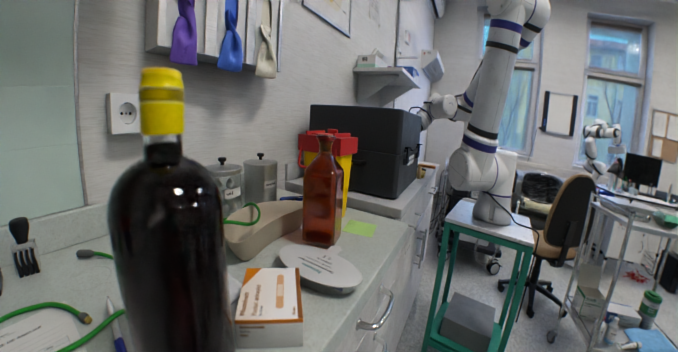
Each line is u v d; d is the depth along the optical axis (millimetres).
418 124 1076
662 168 2323
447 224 1090
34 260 275
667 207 1581
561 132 3078
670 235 691
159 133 151
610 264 2269
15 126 277
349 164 640
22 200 298
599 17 2630
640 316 962
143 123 147
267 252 468
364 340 504
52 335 197
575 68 2861
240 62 614
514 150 3632
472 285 2037
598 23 2643
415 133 1031
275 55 756
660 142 2300
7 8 234
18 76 270
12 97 267
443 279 2130
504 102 872
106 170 439
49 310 226
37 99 304
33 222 309
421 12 2893
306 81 1041
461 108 1236
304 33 979
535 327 1504
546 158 3266
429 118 1353
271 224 487
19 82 273
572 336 1371
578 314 1094
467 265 2362
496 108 874
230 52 595
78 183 388
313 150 610
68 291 270
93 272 322
